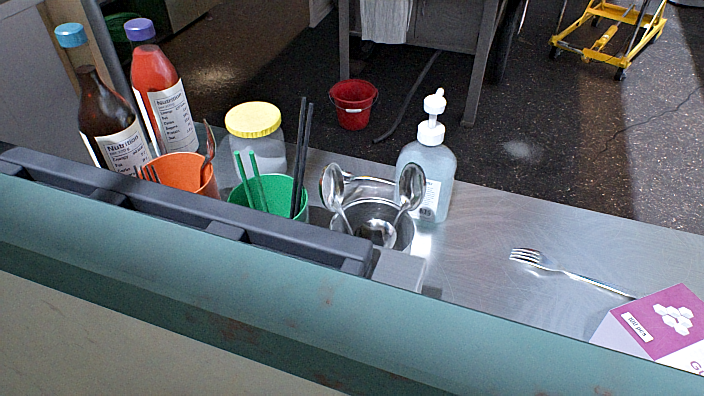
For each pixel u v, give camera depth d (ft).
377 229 1.441
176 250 0.464
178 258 0.456
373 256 1.302
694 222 6.138
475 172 6.880
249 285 0.433
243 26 10.582
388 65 9.250
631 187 6.639
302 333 0.399
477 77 7.119
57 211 0.503
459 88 8.610
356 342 0.391
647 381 0.366
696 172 6.876
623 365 0.376
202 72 9.046
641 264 2.110
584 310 1.936
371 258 1.244
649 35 9.099
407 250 1.685
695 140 7.445
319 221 2.306
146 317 0.482
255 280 0.437
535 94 8.456
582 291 2.004
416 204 1.722
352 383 0.417
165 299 0.437
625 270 2.086
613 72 9.038
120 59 8.607
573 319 1.905
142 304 0.463
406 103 7.321
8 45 4.570
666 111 8.043
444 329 0.400
